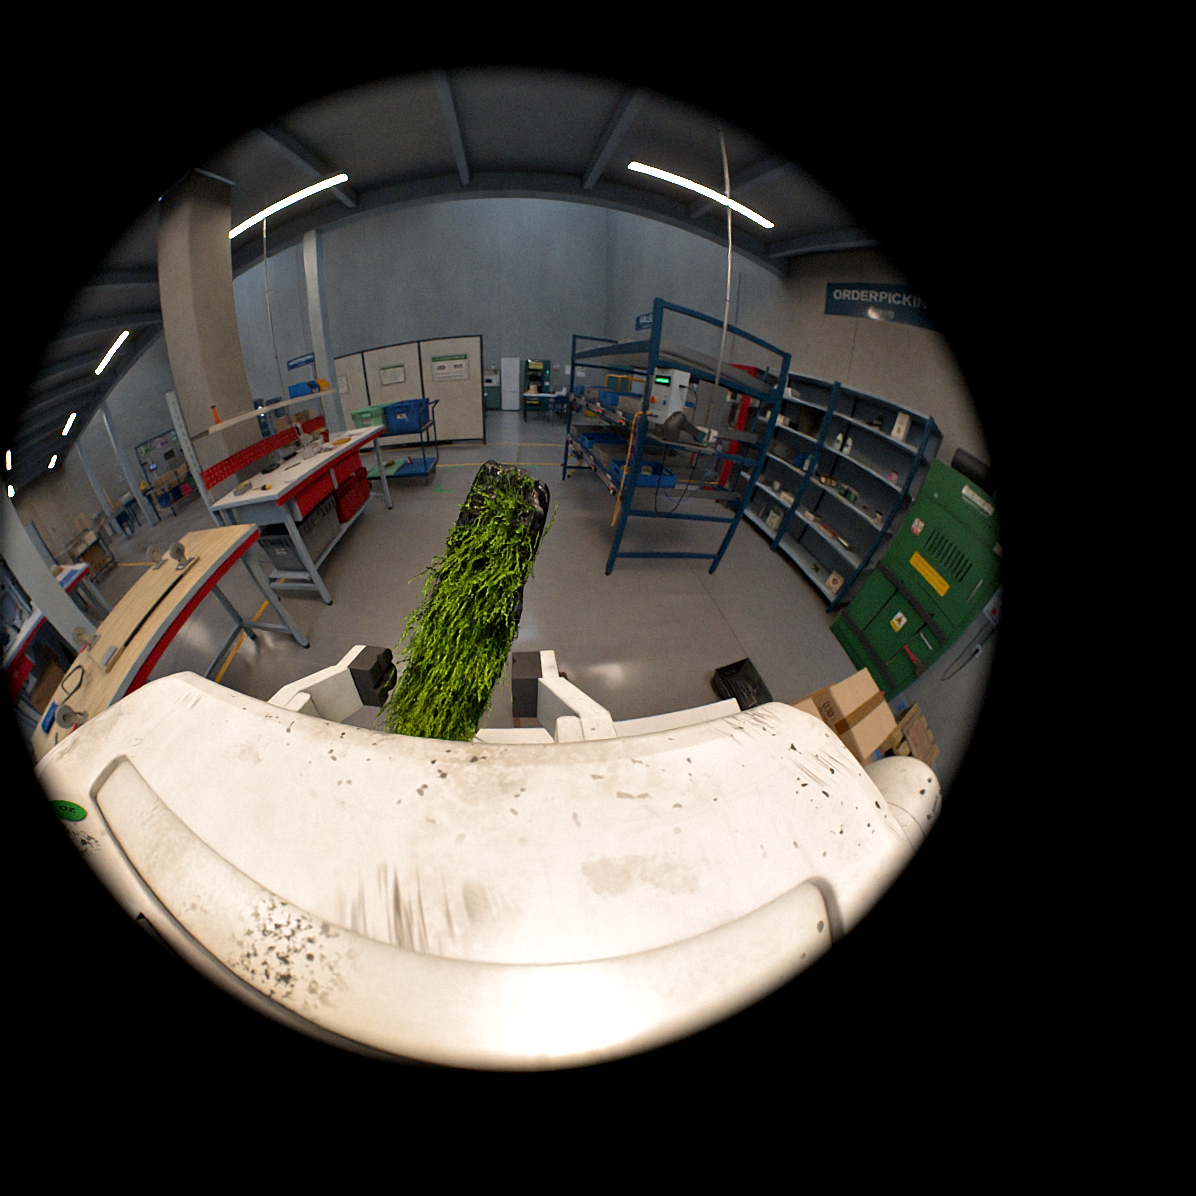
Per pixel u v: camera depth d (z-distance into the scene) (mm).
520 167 851
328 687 76
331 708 76
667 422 952
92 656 291
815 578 1599
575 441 2622
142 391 4108
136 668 364
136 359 1295
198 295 625
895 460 713
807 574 1690
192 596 635
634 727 363
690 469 1899
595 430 2589
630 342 1170
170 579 639
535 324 7079
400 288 6096
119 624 429
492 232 4863
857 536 1273
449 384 4096
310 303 1719
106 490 3646
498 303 6625
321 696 73
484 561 107
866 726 314
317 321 1875
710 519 1592
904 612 578
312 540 1704
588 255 5231
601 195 1019
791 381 1701
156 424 5387
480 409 4394
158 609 535
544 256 5415
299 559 1613
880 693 360
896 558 665
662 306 823
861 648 927
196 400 1097
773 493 2111
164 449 6171
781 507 2318
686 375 863
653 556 1819
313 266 1435
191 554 803
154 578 643
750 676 1095
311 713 64
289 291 5365
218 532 941
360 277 5609
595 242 4857
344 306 6251
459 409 4392
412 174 846
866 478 1081
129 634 410
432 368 3893
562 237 4871
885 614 744
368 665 85
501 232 4861
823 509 1685
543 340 7439
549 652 90
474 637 94
